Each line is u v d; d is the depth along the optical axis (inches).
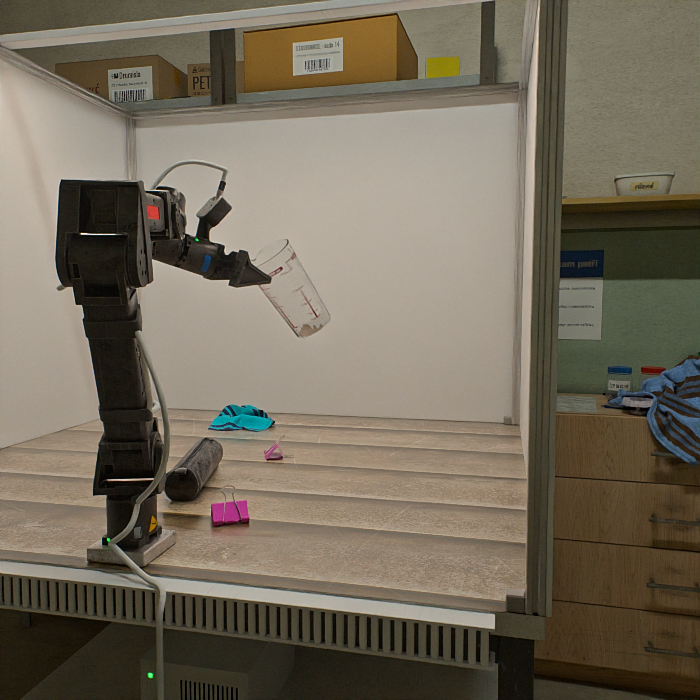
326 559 31.50
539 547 25.79
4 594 30.57
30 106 57.37
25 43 52.61
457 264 65.11
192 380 73.02
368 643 26.65
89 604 29.52
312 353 69.45
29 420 57.83
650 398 70.85
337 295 68.28
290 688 58.17
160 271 72.85
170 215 36.55
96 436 59.31
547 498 25.56
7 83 54.74
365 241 67.12
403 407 67.59
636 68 81.05
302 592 28.31
